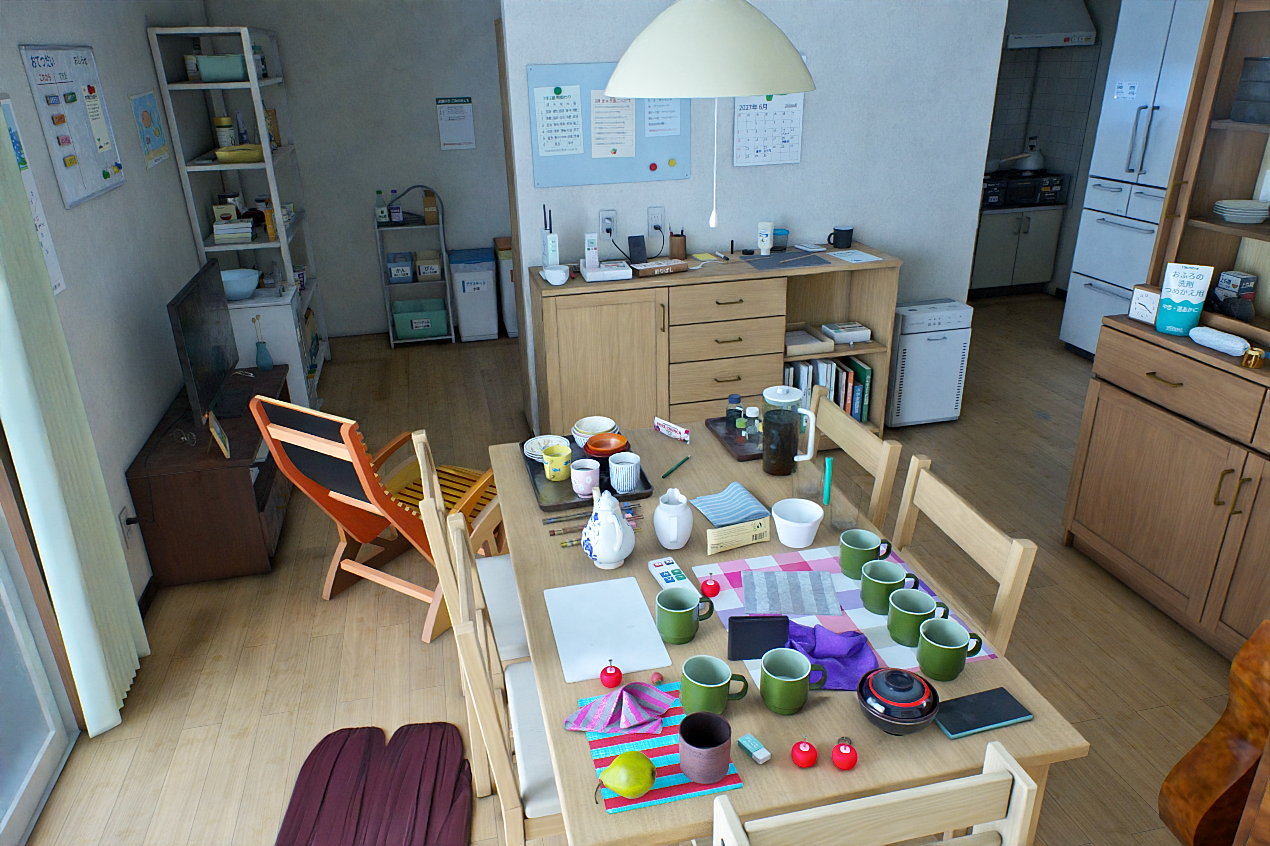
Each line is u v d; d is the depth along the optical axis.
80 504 2.454
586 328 3.677
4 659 2.275
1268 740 1.464
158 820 2.288
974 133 4.193
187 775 2.426
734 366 3.891
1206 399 2.658
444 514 2.429
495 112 5.808
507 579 2.436
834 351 4.022
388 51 5.534
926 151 4.175
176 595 3.235
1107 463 3.091
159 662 2.881
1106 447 3.087
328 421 2.569
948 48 4.008
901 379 4.314
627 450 2.359
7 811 2.217
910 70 4.008
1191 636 2.864
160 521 3.185
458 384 5.196
